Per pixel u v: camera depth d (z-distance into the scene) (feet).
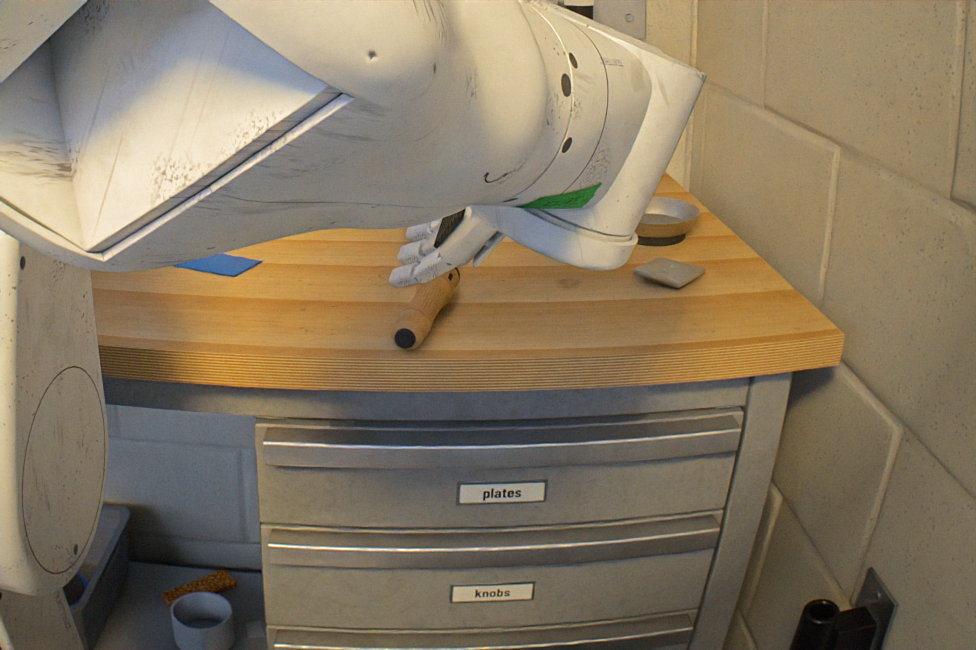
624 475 2.325
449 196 0.832
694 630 2.357
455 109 0.720
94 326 1.669
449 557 2.284
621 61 1.081
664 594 2.347
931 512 1.680
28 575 1.262
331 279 2.811
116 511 4.167
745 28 3.419
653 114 1.139
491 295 2.655
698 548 2.242
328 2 0.533
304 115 0.600
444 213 0.896
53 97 0.783
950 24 1.926
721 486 2.312
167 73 0.685
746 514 2.307
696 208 3.141
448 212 0.900
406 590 2.390
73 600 3.667
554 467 2.335
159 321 2.452
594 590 2.357
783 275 2.918
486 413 2.353
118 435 4.388
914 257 2.030
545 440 2.263
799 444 2.579
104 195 0.713
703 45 3.950
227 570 4.313
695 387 2.315
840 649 1.773
